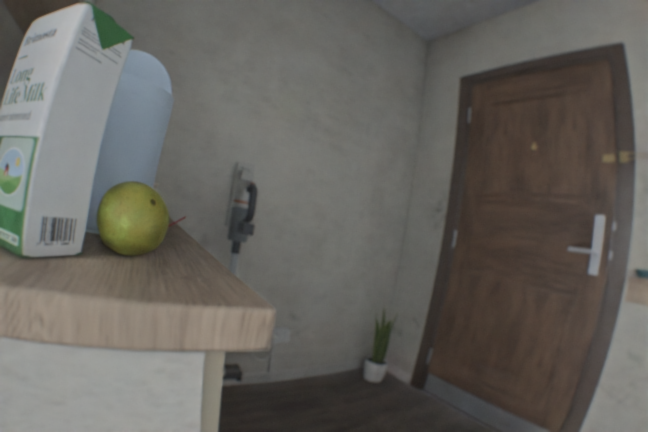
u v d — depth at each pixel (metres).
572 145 1.189
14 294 0.108
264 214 1.507
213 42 1.267
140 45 1.088
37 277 0.130
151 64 0.350
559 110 1.250
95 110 0.190
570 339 1.078
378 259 1.966
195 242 0.438
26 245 0.151
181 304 0.162
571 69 1.189
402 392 1.670
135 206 0.225
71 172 0.180
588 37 1.093
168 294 0.172
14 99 0.156
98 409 0.137
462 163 1.735
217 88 1.311
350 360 1.920
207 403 0.190
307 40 1.539
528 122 1.400
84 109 0.179
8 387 0.106
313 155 1.631
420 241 1.947
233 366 1.428
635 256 0.900
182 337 0.161
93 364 0.136
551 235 1.248
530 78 1.395
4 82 0.497
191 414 0.170
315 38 1.565
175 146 1.239
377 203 1.917
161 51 1.144
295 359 1.681
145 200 0.234
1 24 0.391
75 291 0.131
